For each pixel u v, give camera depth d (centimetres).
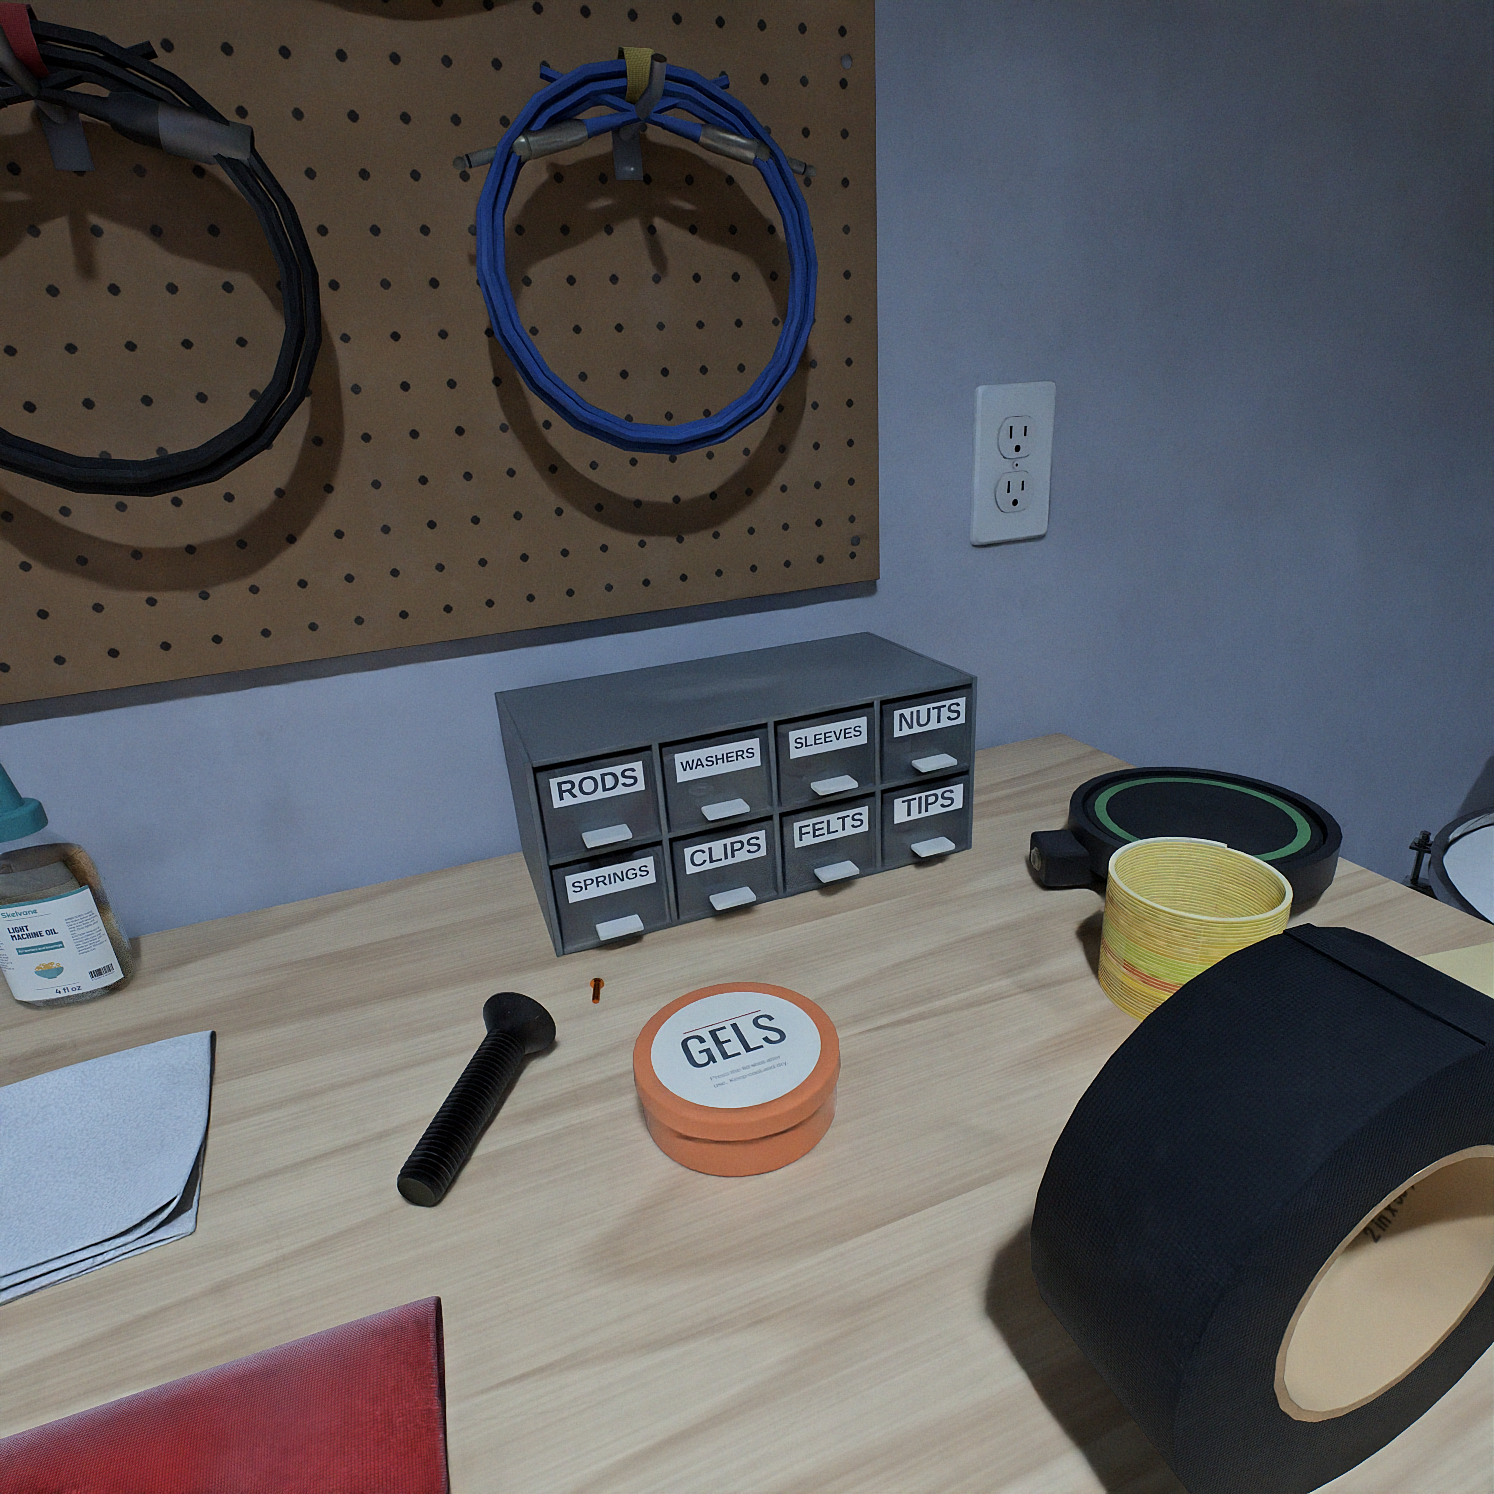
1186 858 43.3
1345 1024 19.3
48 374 43.5
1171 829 49.5
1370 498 81.1
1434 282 75.4
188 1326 29.3
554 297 50.5
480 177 47.3
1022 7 55.8
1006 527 67.3
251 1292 30.3
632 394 53.7
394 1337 27.0
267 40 42.4
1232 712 83.7
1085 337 65.0
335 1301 29.8
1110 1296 20.1
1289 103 64.8
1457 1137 19.1
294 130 43.9
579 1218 32.2
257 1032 43.6
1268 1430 20.6
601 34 47.2
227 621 49.8
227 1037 43.4
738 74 50.2
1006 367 63.5
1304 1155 17.7
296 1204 33.6
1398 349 76.4
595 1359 27.3
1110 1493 23.2
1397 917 46.3
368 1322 27.9
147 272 43.6
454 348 49.5
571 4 46.3
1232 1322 18.2
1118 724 78.9
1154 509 72.5
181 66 41.6
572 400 48.4
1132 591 74.5
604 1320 28.5
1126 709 78.6
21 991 45.7
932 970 44.7
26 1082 39.3
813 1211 31.8
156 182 42.6
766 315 55.1
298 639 51.4
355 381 48.3
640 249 51.3
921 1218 31.3
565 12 46.3
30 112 40.3
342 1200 33.7
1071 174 60.5
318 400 48.0
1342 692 88.6
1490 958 37.7
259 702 52.9
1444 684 94.2
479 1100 35.5
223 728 52.6
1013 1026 40.4
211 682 51.6
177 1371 27.9
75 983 46.0
